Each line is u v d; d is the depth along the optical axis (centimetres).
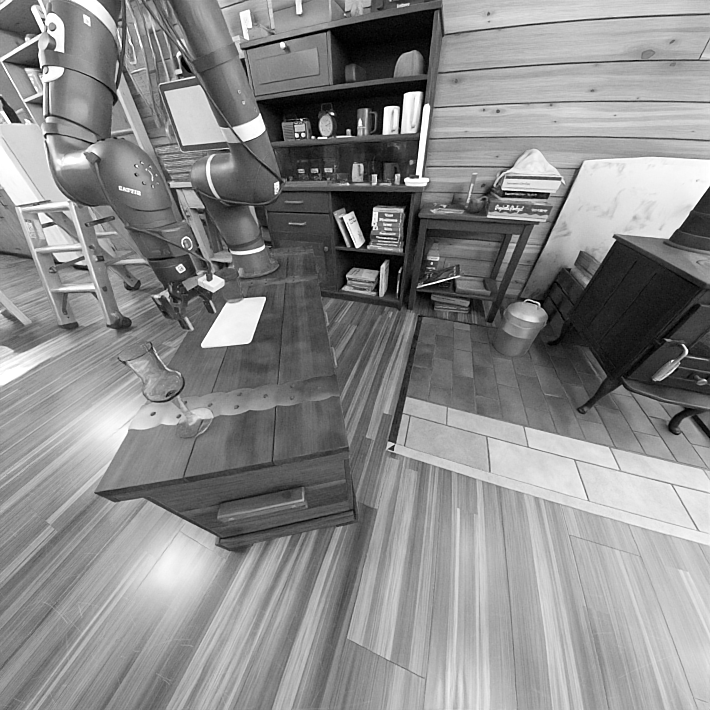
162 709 42.7
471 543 64.3
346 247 150.7
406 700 43.9
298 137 140.8
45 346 142.4
